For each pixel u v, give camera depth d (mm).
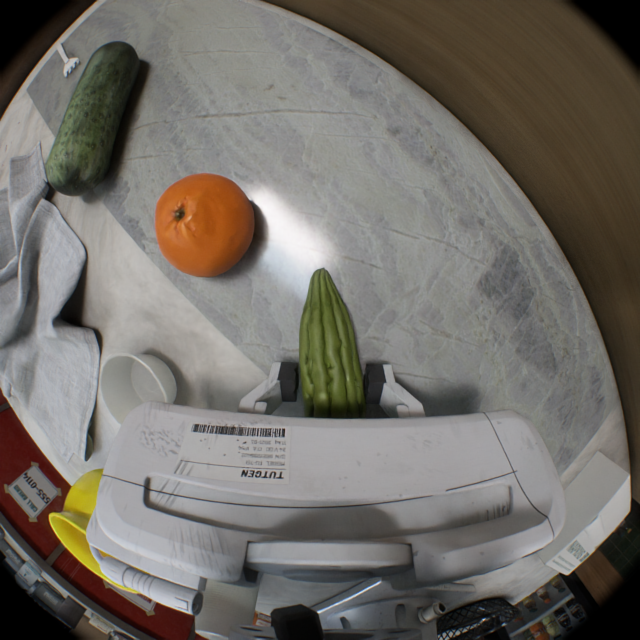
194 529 69
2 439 542
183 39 138
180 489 84
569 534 152
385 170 160
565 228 148
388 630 53
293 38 142
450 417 113
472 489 84
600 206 103
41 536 420
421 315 173
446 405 183
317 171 160
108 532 59
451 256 167
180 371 182
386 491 85
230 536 69
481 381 180
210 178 124
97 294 174
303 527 76
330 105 153
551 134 100
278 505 83
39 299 173
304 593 226
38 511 492
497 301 171
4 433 570
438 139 155
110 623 332
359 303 172
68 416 179
